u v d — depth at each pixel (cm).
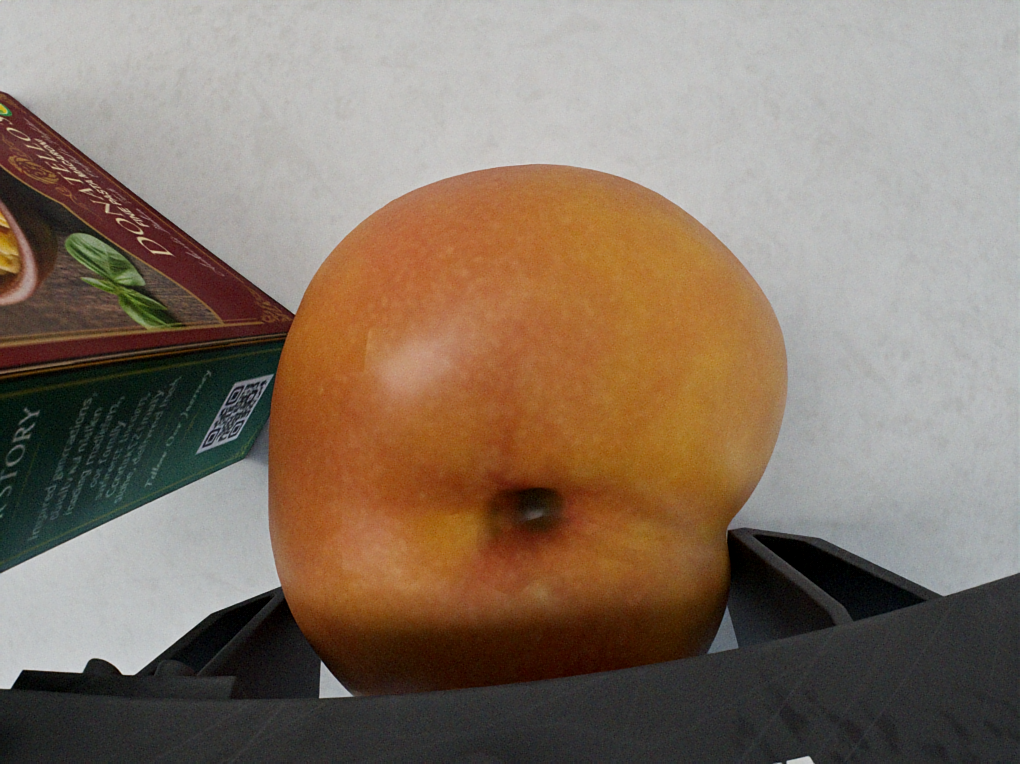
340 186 14.9
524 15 14.0
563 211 7.9
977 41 12.7
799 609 7.8
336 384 7.9
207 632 9.4
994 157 13.0
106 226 11.9
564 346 7.5
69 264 9.3
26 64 15.6
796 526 14.6
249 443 15.4
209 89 15.0
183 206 15.4
